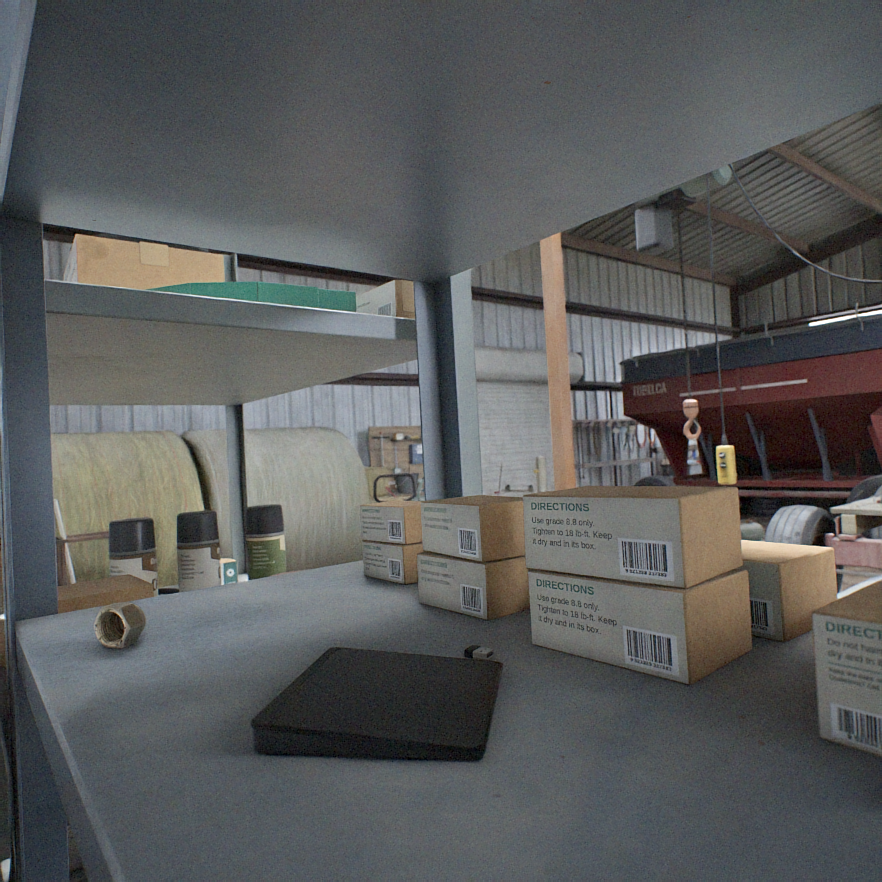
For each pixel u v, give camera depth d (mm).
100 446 5016
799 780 211
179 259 1173
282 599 526
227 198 498
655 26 319
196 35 307
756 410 8355
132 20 294
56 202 488
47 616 512
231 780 232
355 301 834
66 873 515
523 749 243
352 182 482
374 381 8551
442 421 783
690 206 10557
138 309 596
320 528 5740
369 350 845
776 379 7954
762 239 12862
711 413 8830
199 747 260
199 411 7090
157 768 244
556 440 3609
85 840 224
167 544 4926
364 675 303
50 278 6260
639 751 236
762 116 416
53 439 4950
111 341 691
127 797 224
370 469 7590
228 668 358
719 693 286
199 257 1194
